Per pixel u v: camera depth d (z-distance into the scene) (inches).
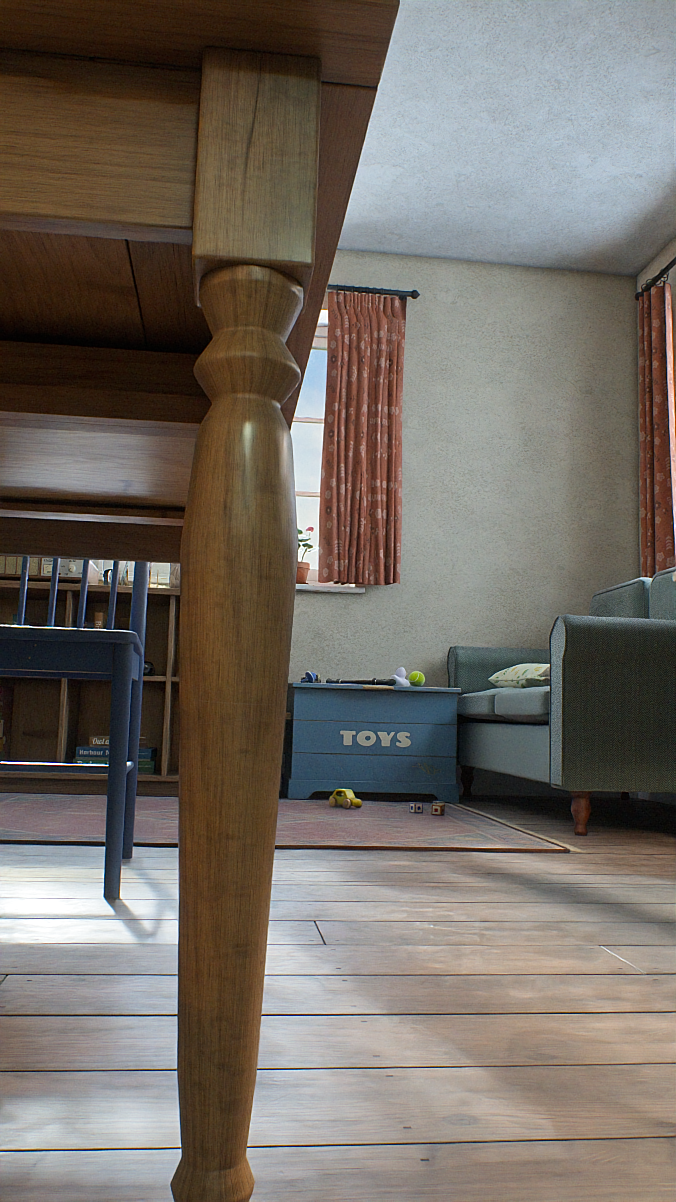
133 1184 25.09
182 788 21.16
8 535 72.69
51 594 80.99
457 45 116.72
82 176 22.51
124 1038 36.36
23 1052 34.49
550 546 167.85
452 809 129.96
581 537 168.74
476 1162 26.99
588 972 48.12
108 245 32.15
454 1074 33.73
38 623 149.78
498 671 156.71
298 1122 29.33
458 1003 42.22
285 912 60.56
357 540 161.31
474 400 169.24
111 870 63.33
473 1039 37.54
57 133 22.55
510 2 109.31
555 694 109.14
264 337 22.09
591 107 127.72
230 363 21.70
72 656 65.10
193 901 20.59
